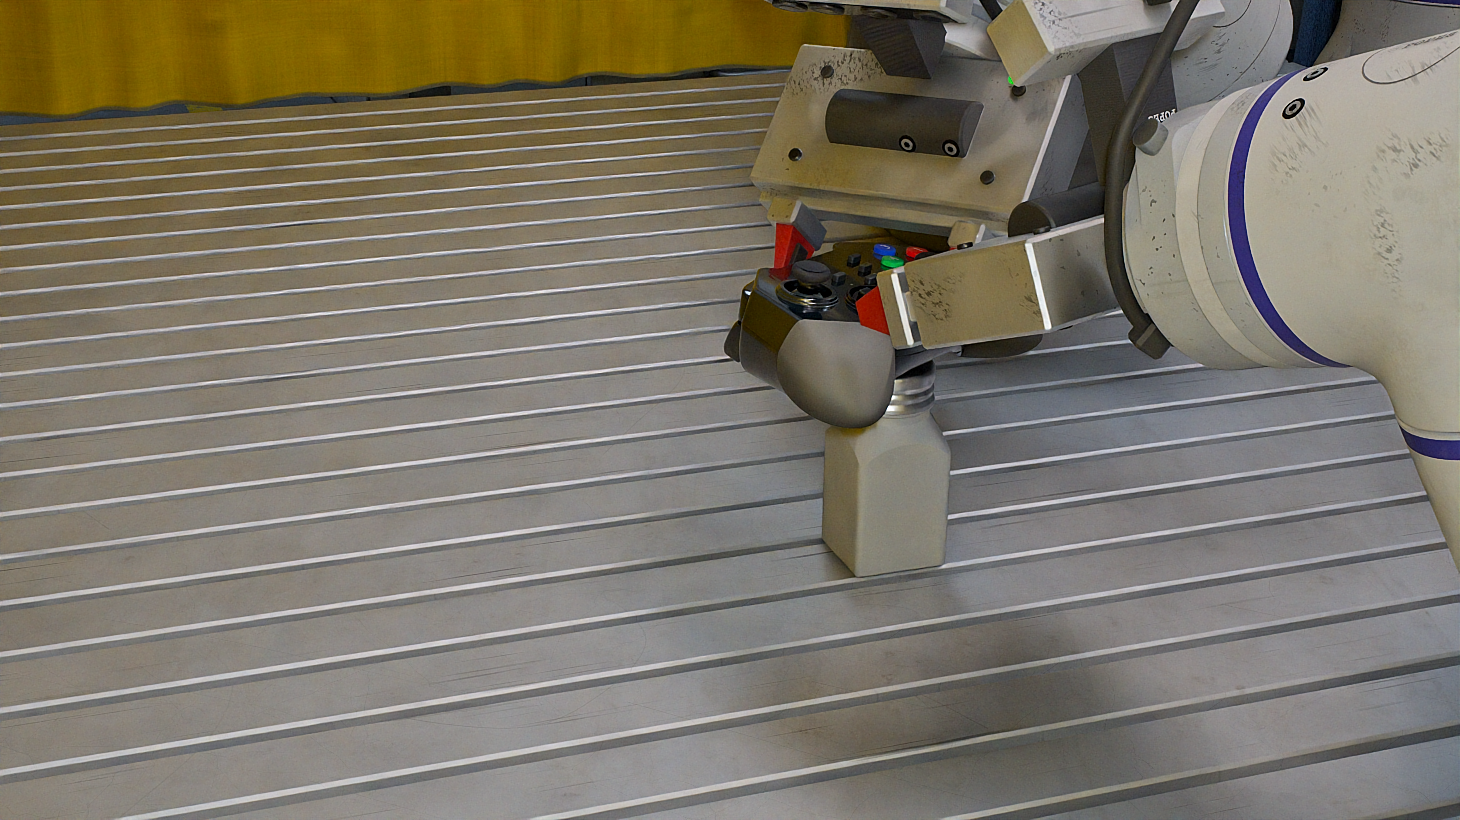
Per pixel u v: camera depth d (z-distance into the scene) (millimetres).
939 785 812
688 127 1737
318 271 1378
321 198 1533
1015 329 749
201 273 1371
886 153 917
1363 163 638
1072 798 807
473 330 1278
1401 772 826
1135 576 981
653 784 810
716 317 1306
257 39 1771
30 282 1349
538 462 1094
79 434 1128
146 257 1403
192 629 924
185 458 1101
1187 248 701
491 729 846
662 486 1068
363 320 1292
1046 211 772
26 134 1686
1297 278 667
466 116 1760
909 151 910
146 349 1240
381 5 1790
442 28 1840
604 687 878
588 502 1049
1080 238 746
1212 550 1008
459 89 3050
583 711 860
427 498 1051
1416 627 938
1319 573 987
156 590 965
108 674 883
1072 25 742
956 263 765
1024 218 781
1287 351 700
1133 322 738
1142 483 1080
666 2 1881
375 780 813
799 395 853
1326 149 652
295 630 921
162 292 1335
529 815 789
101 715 852
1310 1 2620
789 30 1925
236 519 1025
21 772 815
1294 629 946
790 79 958
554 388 1191
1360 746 849
